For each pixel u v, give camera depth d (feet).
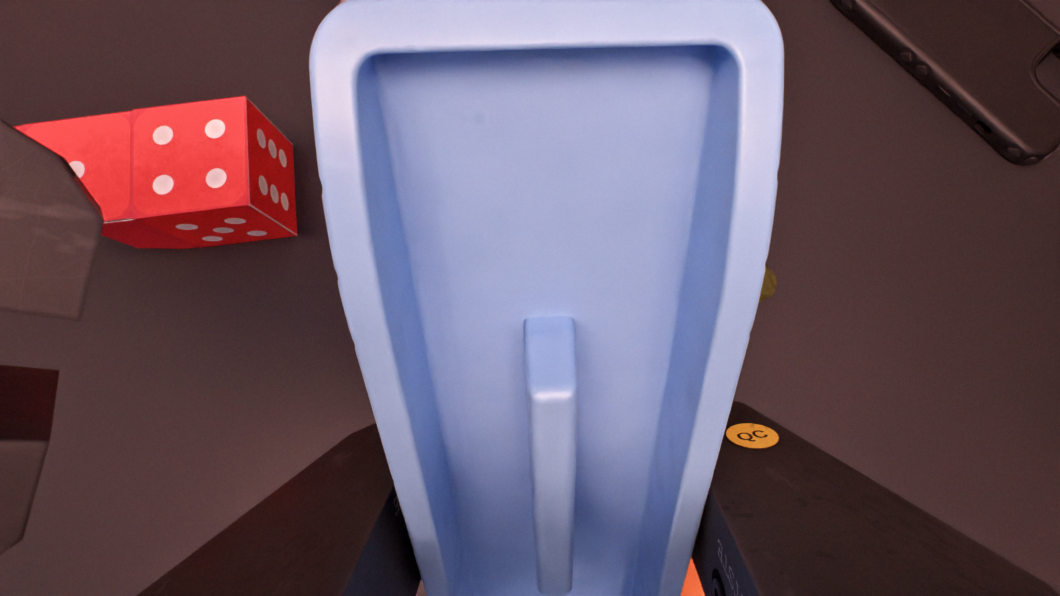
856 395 0.910
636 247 0.264
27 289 0.166
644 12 0.188
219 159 0.790
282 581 0.255
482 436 0.341
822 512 0.266
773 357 0.919
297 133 0.976
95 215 0.173
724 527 0.268
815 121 0.994
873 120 0.996
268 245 0.940
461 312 0.285
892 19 0.989
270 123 0.885
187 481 0.872
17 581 0.842
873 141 0.989
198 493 0.869
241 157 0.791
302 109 0.984
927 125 0.996
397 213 0.244
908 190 0.974
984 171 0.982
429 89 0.219
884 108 1.000
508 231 0.258
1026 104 0.964
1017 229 0.964
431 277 0.272
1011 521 0.878
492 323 0.289
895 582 0.221
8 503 0.171
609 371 0.311
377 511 0.300
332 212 0.199
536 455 0.272
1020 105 0.963
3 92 0.982
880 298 0.939
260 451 0.882
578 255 0.266
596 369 0.310
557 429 0.259
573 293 0.279
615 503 0.385
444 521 0.336
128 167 0.786
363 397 0.899
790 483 0.290
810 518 0.263
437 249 0.262
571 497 0.293
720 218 0.215
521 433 0.340
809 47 1.019
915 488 0.886
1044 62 1.022
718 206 0.217
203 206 0.778
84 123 0.797
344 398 0.898
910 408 0.908
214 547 0.283
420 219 0.253
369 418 0.893
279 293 0.926
